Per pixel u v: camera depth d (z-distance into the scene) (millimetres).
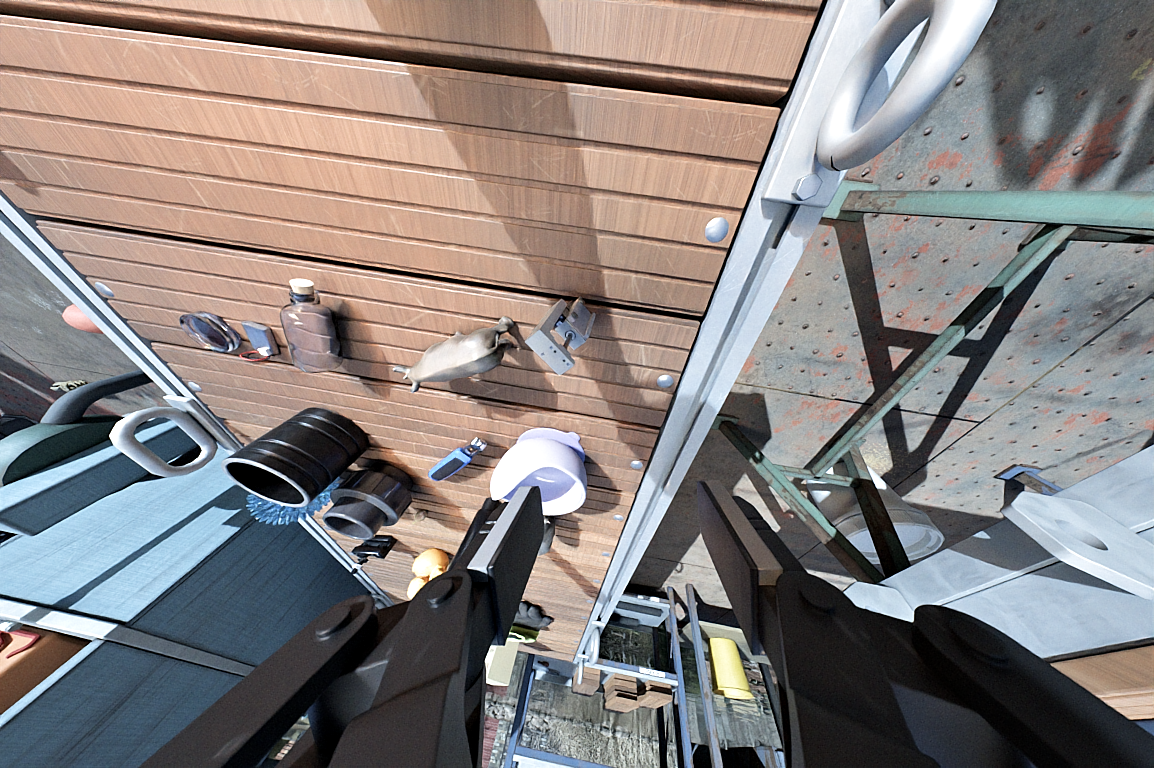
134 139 210
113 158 220
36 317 1230
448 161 192
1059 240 468
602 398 300
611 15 146
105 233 263
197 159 213
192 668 601
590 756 15520
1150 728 237
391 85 173
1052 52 487
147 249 265
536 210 203
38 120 212
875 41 126
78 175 232
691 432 308
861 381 893
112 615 505
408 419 361
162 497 683
